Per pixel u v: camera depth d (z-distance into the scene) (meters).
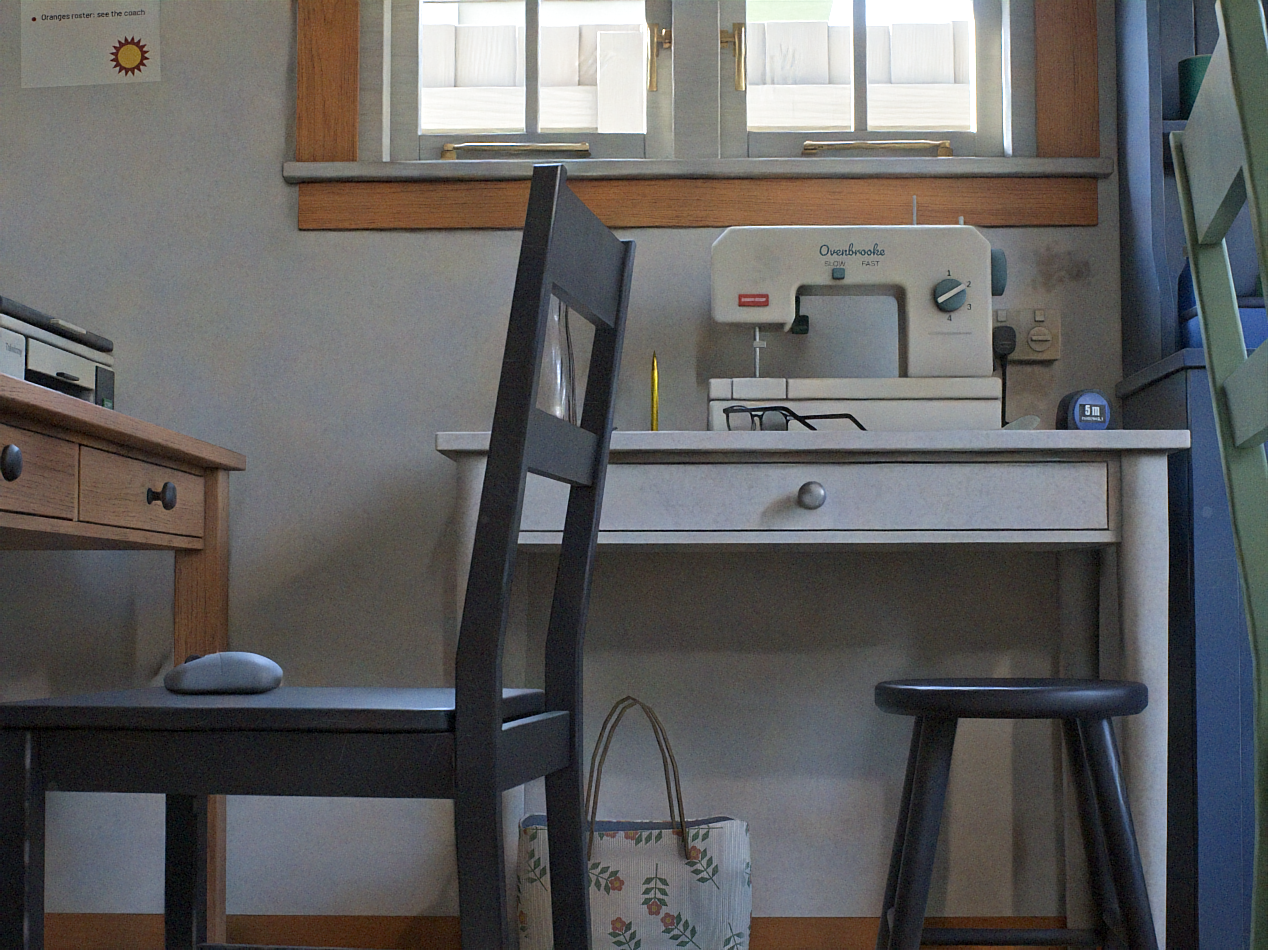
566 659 1.995
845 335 2.900
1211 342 1.528
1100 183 2.905
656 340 2.906
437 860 2.868
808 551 2.808
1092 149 2.890
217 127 2.942
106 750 1.700
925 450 2.403
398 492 2.902
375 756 1.661
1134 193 2.790
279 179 2.935
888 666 2.869
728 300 2.651
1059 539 2.407
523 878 2.567
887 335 2.899
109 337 2.926
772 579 2.881
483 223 2.907
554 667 1.997
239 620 2.896
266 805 2.878
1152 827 2.372
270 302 2.924
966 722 2.861
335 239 2.927
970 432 2.377
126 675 2.895
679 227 2.912
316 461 2.908
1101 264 2.897
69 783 1.704
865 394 2.604
